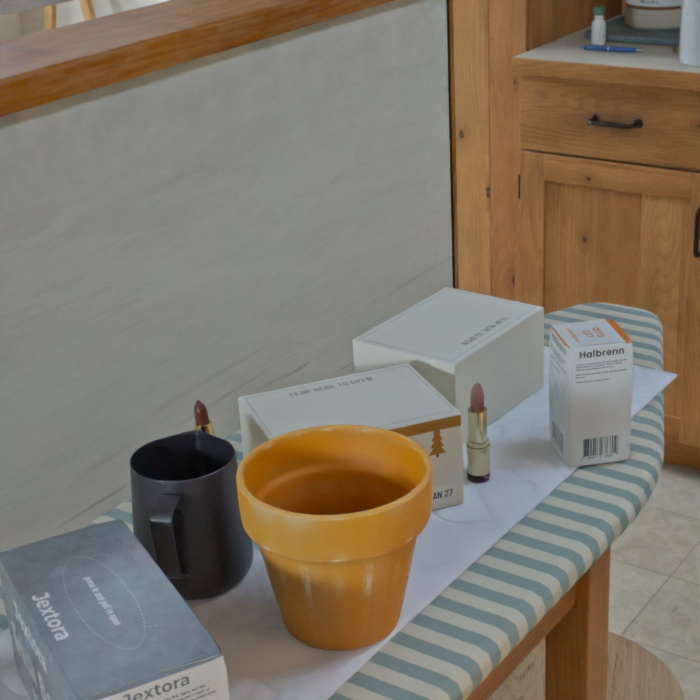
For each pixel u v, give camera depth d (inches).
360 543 36.97
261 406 46.79
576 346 47.40
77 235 50.13
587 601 48.54
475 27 115.69
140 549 37.76
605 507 46.53
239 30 54.73
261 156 58.14
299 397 47.30
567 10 118.39
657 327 60.80
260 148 57.99
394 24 64.55
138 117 51.60
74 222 49.88
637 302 114.55
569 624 49.37
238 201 57.43
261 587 42.81
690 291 110.99
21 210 47.69
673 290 112.24
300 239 61.56
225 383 59.01
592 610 48.90
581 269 116.54
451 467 46.19
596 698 50.90
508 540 44.89
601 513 46.18
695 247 107.67
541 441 50.91
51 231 49.04
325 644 39.42
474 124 119.08
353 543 36.92
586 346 47.41
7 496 49.67
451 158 71.52
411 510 37.58
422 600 41.78
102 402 52.88
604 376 47.77
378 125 65.02
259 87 57.18
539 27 114.78
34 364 49.56
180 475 44.25
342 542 36.86
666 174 108.64
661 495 115.79
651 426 51.87
